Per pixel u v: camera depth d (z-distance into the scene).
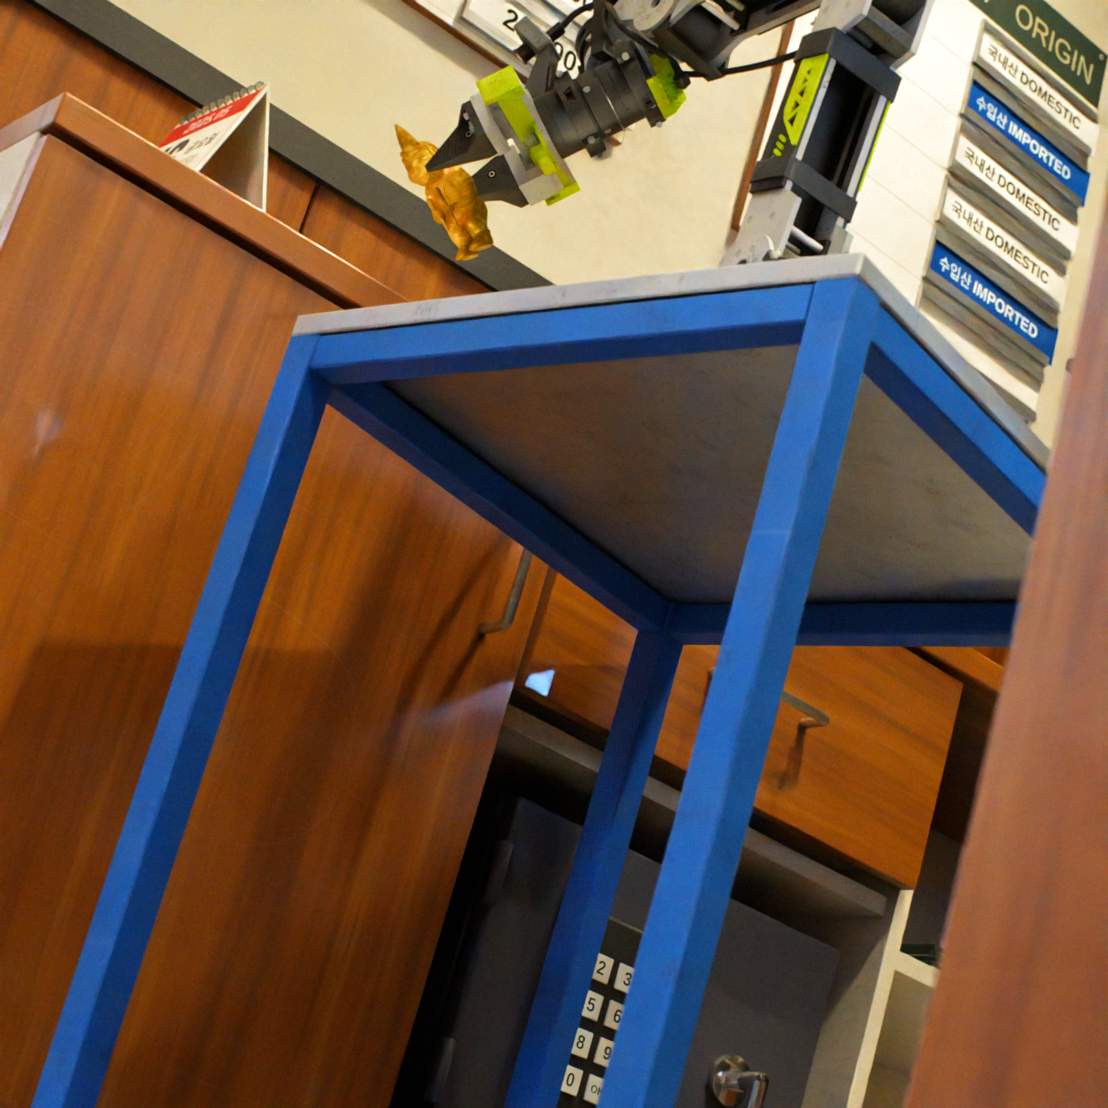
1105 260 0.822
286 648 1.746
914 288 2.735
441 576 1.839
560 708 1.903
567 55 2.445
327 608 1.772
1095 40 3.028
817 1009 2.068
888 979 2.114
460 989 1.846
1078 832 0.721
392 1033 1.765
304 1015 1.720
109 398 1.678
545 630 1.895
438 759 1.818
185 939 1.668
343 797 1.762
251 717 1.721
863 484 1.589
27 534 1.627
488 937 1.861
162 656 1.682
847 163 1.748
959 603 1.727
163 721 1.524
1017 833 0.740
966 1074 0.713
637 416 1.590
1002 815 0.748
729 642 1.269
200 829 1.685
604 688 1.926
